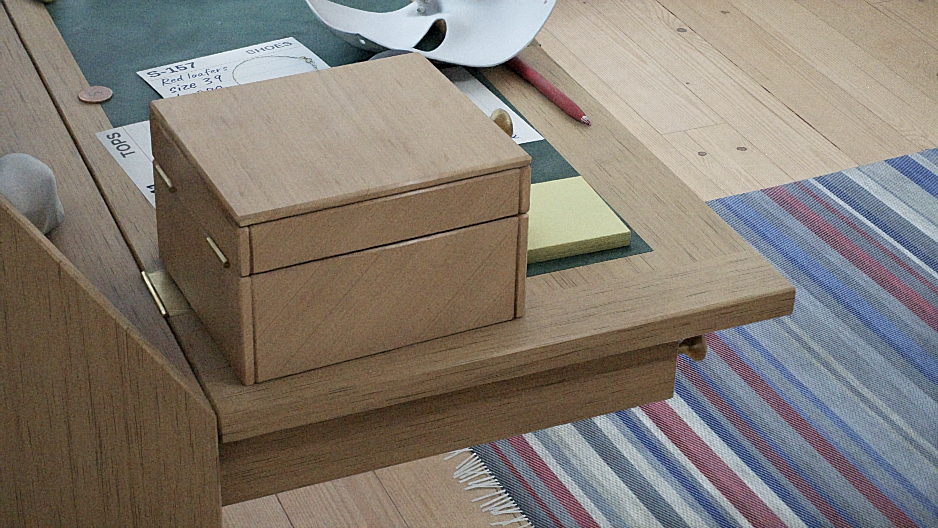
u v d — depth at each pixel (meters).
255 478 1.071
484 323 1.092
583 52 3.150
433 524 2.091
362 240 1.023
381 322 1.057
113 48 1.402
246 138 1.056
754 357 2.383
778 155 2.855
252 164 1.031
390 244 1.036
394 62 1.146
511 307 1.096
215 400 1.025
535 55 1.412
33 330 0.940
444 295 1.069
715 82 3.065
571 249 1.162
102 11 1.458
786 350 2.398
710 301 1.125
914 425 2.267
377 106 1.095
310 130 1.067
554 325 1.098
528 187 1.058
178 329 1.084
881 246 2.626
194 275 1.081
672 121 2.942
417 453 1.111
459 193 1.038
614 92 3.024
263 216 0.987
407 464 2.183
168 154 1.076
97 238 1.168
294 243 1.004
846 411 2.288
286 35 1.430
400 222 1.029
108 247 1.159
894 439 2.242
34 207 1.144
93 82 1.352
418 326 1.071
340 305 1.038
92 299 0.945
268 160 1.035
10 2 1.469
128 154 1.260
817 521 2.107
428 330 1.076
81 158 1.257
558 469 2.178
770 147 2.876
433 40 1.429
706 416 2.273
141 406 0.989
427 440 1.109
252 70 1.374
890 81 3.085
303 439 1.071
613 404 1.155
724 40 3.205
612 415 2.270
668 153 2.852
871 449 2.224
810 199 2.735
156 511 1.028
